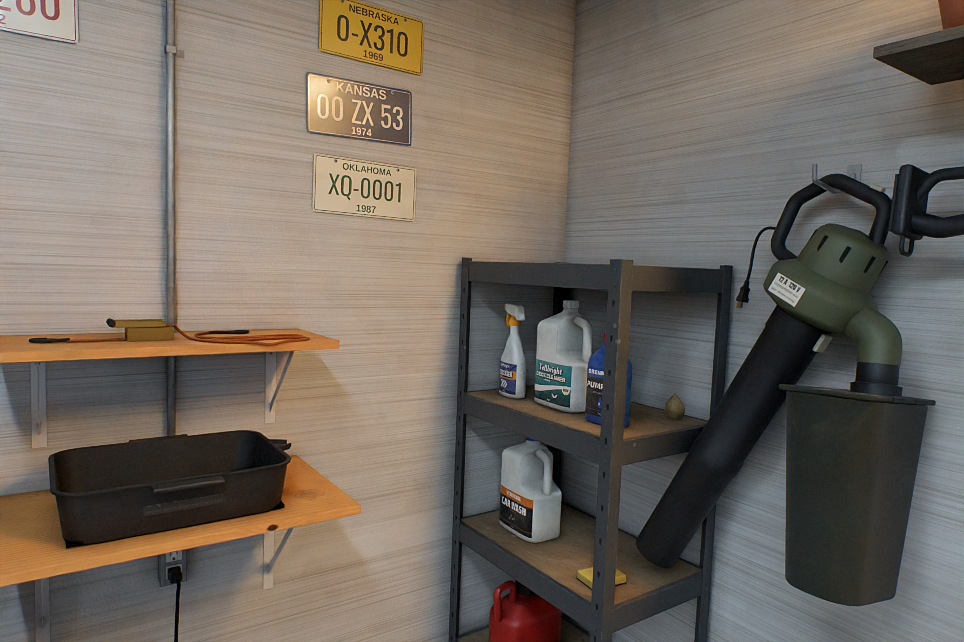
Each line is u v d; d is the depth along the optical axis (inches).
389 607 72.69
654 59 70.54
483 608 80.63
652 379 71.45
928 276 49.18
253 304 61.04
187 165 56.69
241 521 47.73
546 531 69.99
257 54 59.24
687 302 67.45
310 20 61.76
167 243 55.60
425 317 72.04
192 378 58.49
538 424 62.54
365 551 70.30
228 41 57.72
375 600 71.57
